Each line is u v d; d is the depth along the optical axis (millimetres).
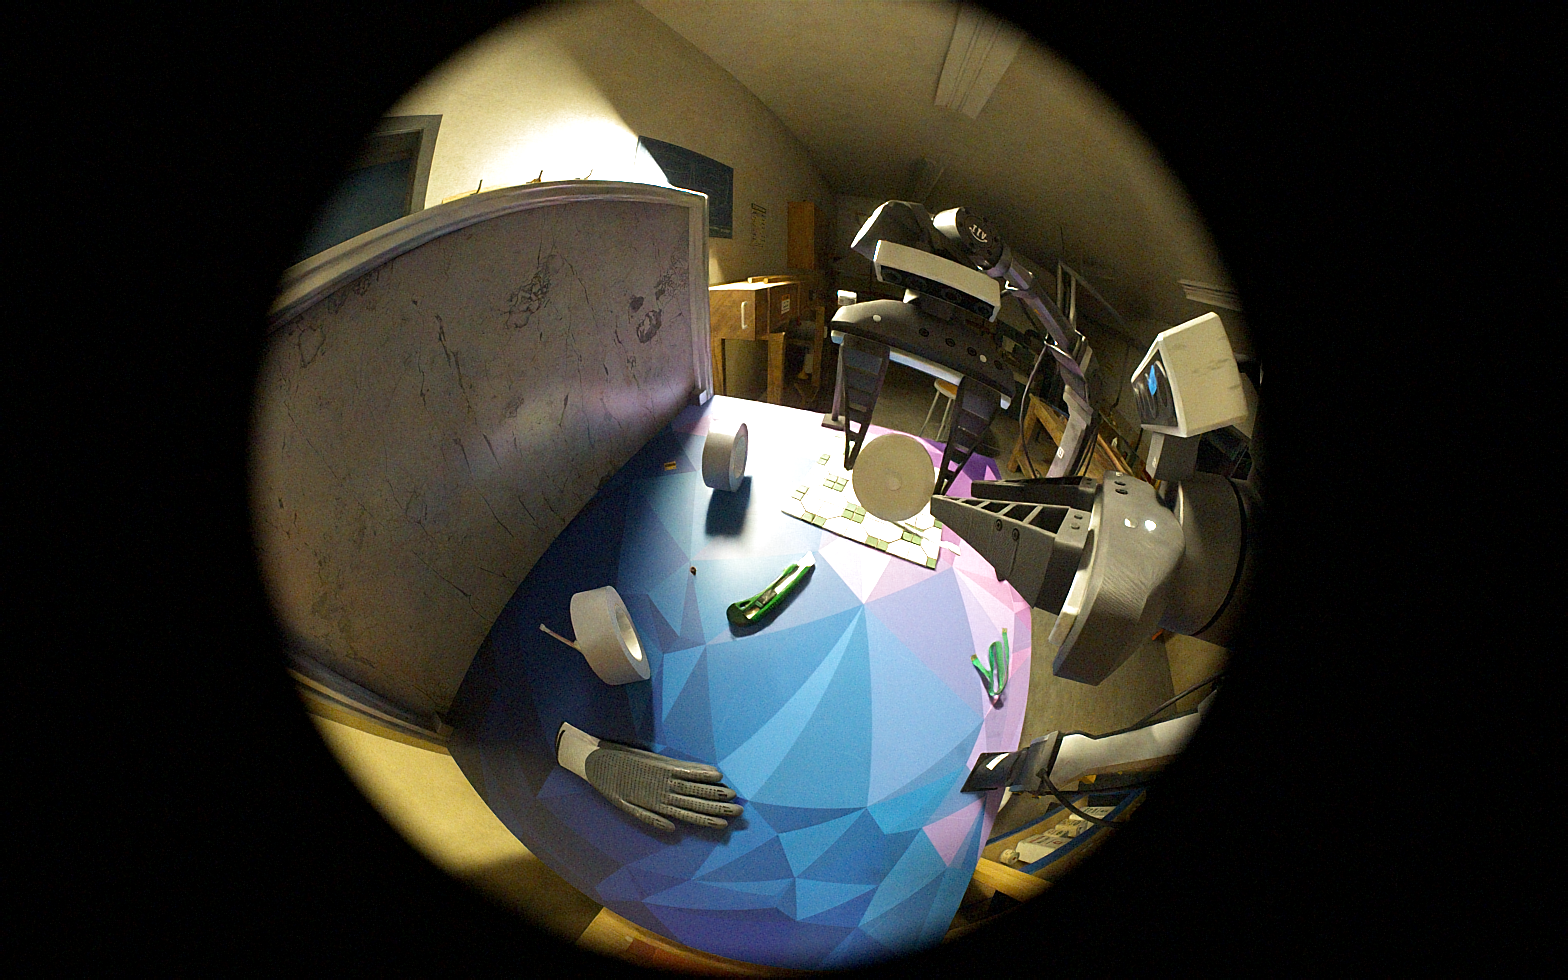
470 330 210
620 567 455
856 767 190
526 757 111
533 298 305
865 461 177
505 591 347
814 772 194
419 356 127
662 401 762
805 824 110
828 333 2762
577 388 478
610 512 552
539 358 369
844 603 413
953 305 148
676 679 313
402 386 108
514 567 376
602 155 394
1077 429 217
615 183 278
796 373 2914
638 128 387
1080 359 145
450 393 210
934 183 1724
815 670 329
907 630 361
